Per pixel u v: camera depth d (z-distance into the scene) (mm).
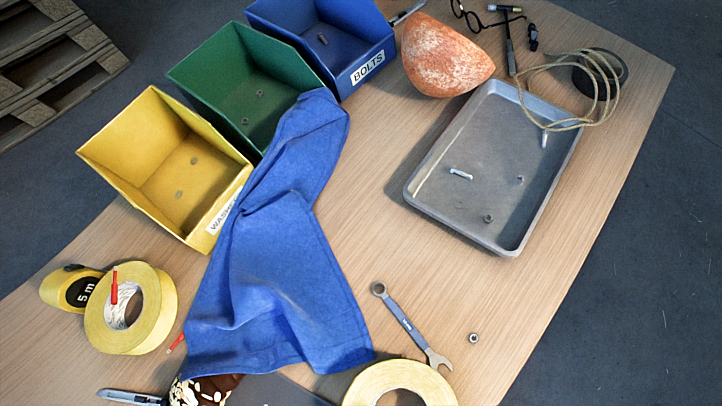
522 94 585
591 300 1345
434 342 472
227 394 420
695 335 1287
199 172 562
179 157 574
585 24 694
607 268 1388
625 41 678
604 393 1224
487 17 694
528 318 482
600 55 574
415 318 483
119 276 463
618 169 562
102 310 444
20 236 1451
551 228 526
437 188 547
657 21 1949
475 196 542
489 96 611
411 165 563
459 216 531
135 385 444
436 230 525
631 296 1348
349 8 602
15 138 1629
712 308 1323
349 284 499
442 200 540
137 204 411
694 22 1957
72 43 1713
